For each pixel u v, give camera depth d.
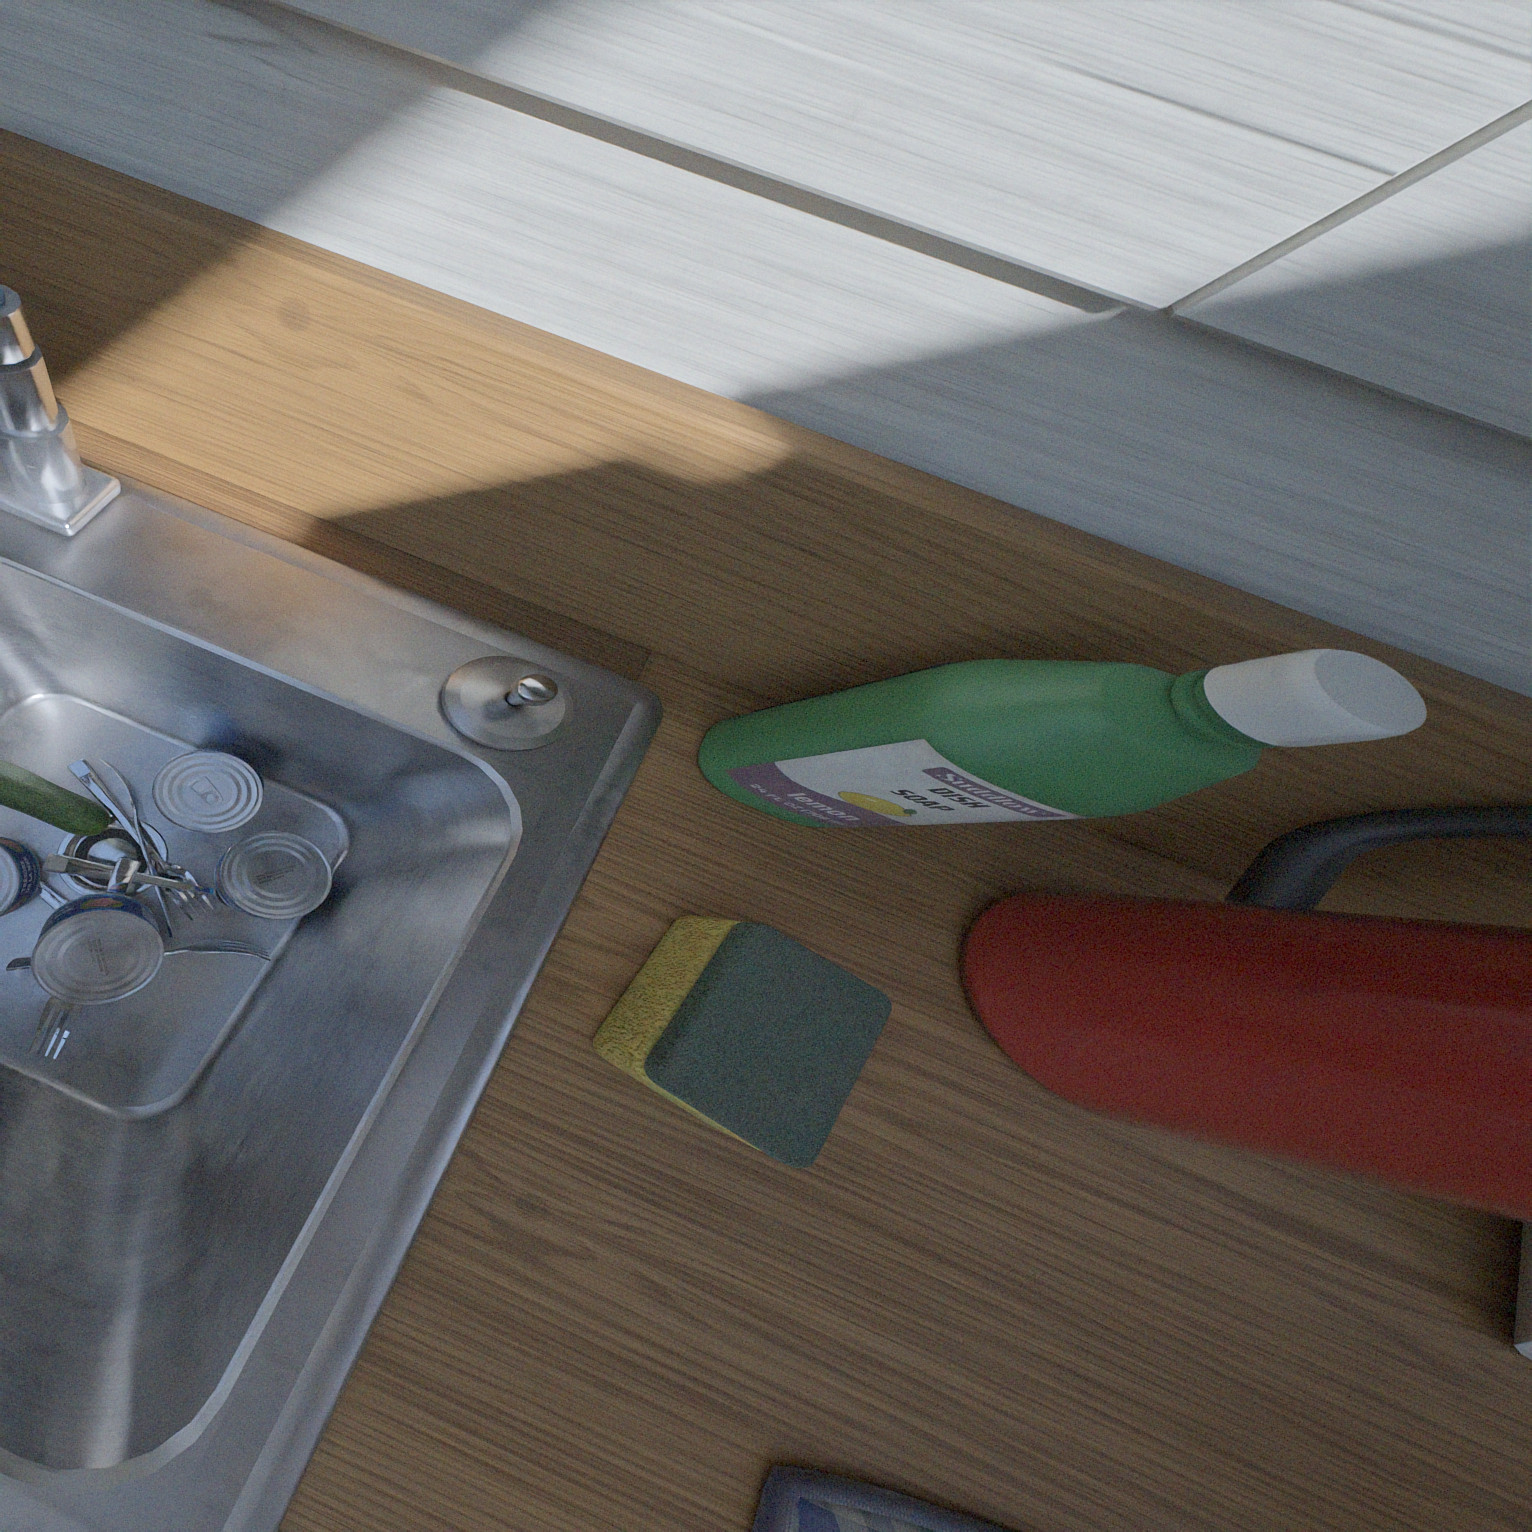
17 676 0.388
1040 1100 0.212
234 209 0.179
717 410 0.162
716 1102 0.172
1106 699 0.146
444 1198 0.185
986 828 0.249
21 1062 0.348
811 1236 0.190
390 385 0.192
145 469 0.274
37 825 0.397
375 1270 0.173
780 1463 0.169
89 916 0.311
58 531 0.248
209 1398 0.164
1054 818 0.172
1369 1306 0.198
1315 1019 0.155
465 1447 0.164
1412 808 0.183
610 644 0.264
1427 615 0.152
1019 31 0.099
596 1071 0.201
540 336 0.167
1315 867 0.189
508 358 0.168
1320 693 0.122
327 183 0.163
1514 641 0.150
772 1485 0.165
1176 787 0.149
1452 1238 0.208
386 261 0.175
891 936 0.228
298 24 0.137
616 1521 0.162
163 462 0.276
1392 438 0.127
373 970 0.254
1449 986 0.143
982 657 0.196
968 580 0.173
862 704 0.190
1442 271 0.103
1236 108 0.097
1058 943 0.204
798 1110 0.173
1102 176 0.109
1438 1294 0.201
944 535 0.164
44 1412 0.169
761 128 0.120
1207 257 0.112
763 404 0.169
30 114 0.178
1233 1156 0.211
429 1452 0.163
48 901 0.375
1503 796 0.168
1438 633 0.154
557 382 0.169
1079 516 0.163
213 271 0.180
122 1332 0.199
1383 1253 0.204
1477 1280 0.204
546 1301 0.178
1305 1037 0.156
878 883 0.235
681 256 0.147
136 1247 0.238
